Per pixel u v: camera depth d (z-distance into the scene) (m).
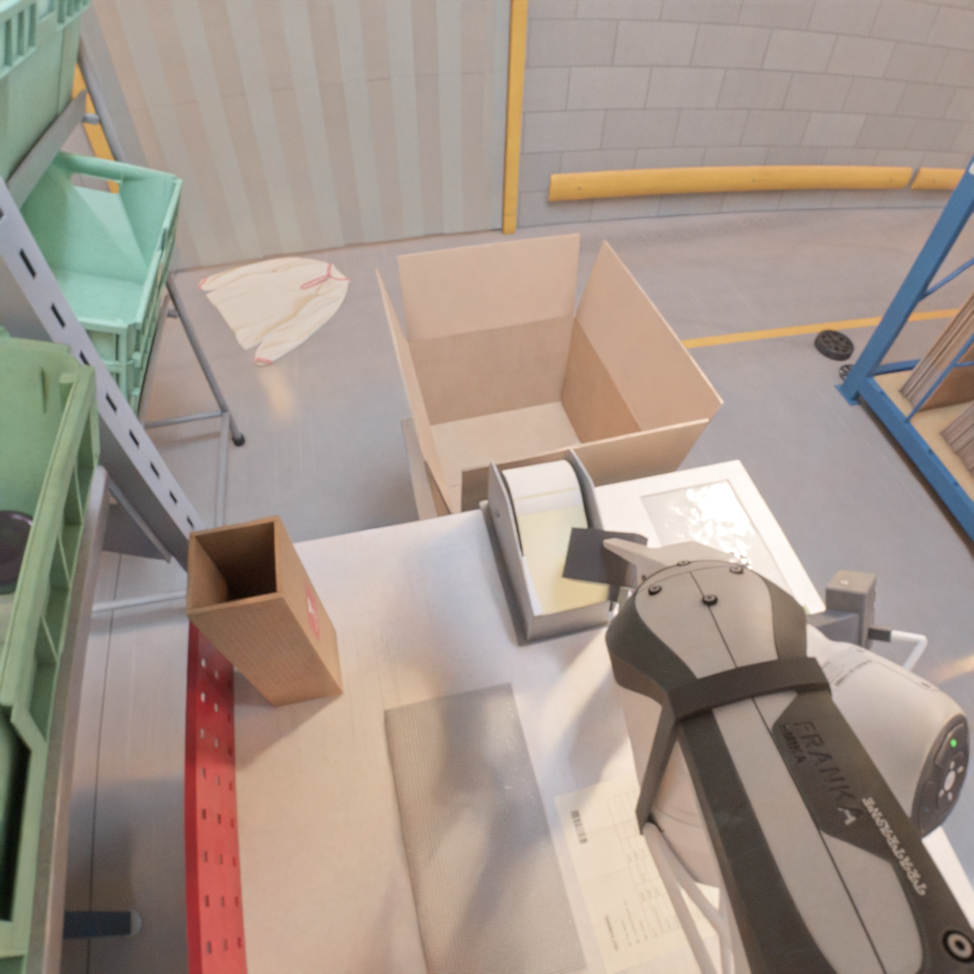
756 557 0.791
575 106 2.575
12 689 0.236
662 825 0.284
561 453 0.846
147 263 1.407
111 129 1.183
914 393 2.065
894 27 2.511
